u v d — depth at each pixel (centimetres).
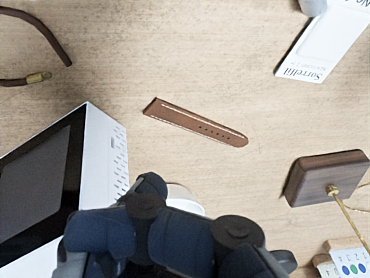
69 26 19.1
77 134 20.5
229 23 20.7
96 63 21.0
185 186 31.5
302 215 39.5
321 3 18.7
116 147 21.9
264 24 21.2
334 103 27.3
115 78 22.0
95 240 10.1
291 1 20.4
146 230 10.5
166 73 22.4
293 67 23.3
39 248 16.0
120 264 10.8
